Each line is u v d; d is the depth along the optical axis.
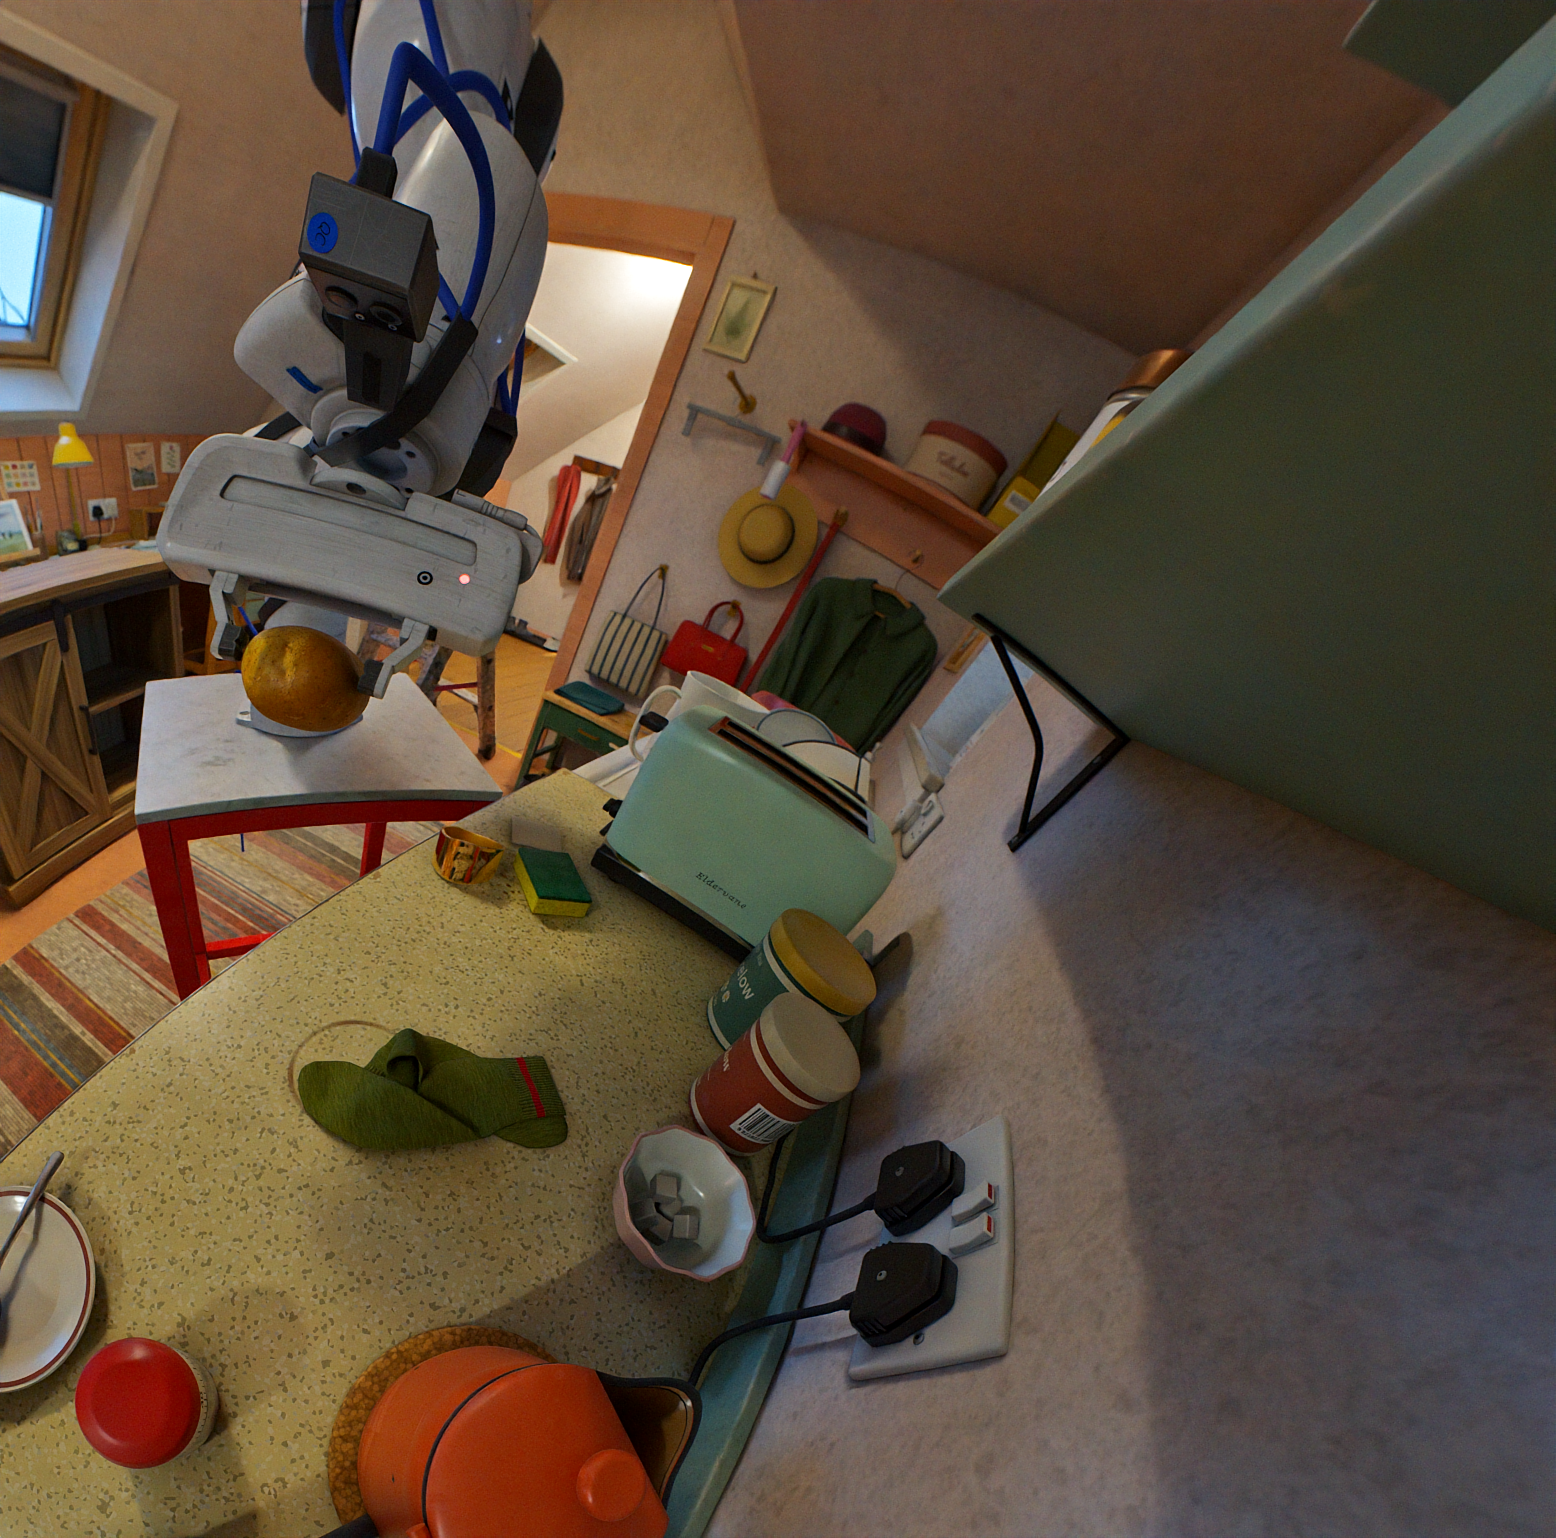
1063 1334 0.135
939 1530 0.137
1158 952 0.151
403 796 0.611
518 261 0.097
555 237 0.619
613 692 1.884
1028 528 0.083
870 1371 0.220
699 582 1.344
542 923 0.501
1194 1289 0.093
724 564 1.222
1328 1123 0.068
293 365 0.117
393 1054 0.356
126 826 1.642
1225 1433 0.068
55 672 1.019
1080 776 0.247
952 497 0.654
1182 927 0.139
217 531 0.175
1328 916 0.076
